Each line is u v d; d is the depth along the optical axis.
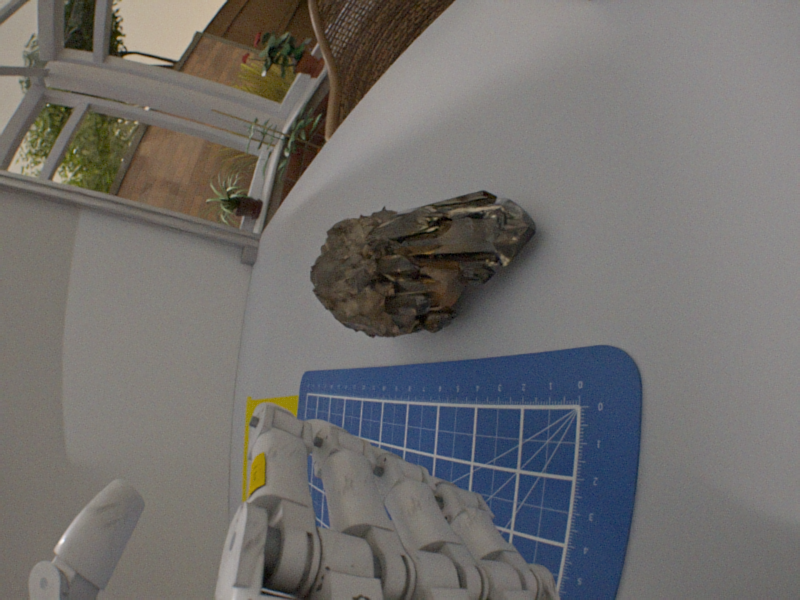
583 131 0.139
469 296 0.182
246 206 1.593
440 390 0.181
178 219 0.623
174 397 0.574
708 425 0.080
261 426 0.087
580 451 0.113
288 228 0.521
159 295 0.597
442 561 0.066
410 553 0.066
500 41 0.198
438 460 0.170
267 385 0.451
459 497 0.105
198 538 0.523
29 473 0.363
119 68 1.247
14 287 0.415
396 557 0.062
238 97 1.622
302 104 1.539
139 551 0.448
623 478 0.097
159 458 0.528
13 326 0.404
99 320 0.518
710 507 0.071
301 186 0.517
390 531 0.071
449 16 0.263
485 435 0.151
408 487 0.097
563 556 0.104
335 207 0.370
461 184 0.205
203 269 0.658
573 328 0.130
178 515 0.516
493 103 0.194
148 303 0.581
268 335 0.491
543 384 0.133
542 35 0.166
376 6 1.048
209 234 0.650
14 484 0.334
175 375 0.584
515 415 0.141
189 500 0.537
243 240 0.689
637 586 0.080
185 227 0.623
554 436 0.123
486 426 0.152
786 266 0.066
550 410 0.128
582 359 0.122
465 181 0.202
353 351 0.271
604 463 0.104
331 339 0.309
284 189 1.725
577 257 0.134
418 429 0.188
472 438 0.156
